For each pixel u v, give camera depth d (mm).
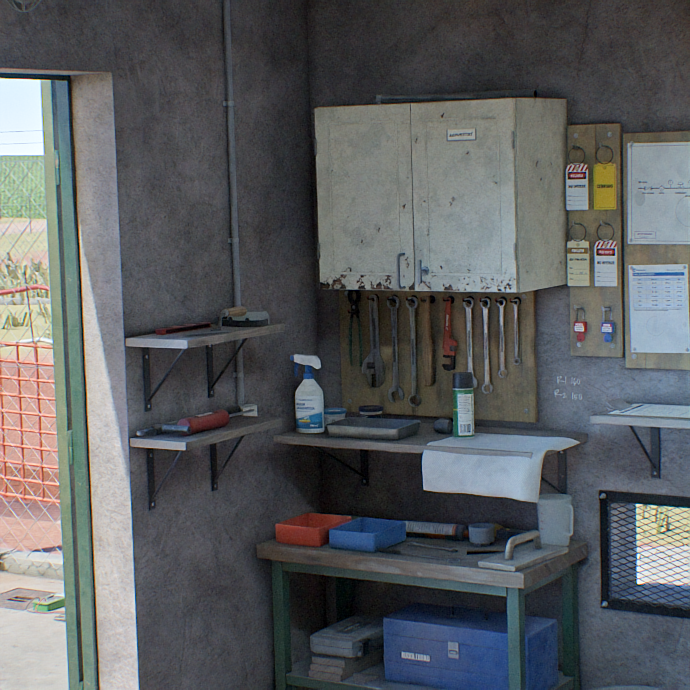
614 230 5290
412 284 5283
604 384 5380
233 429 5180
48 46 4733
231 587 5531
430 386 5682
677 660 5351
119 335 5047
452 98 5321
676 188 5173
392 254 5308
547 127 5239
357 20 5701
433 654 5400
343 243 5395
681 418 4996
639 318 5277
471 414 5352
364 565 5357
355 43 5714
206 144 5348
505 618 5428
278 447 5732
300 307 5817
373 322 5749
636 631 5412
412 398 5722
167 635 5259
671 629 5351
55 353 5191
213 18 5359
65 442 5214
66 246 5110
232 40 5446
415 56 5604
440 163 5189
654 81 5194
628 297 5290
